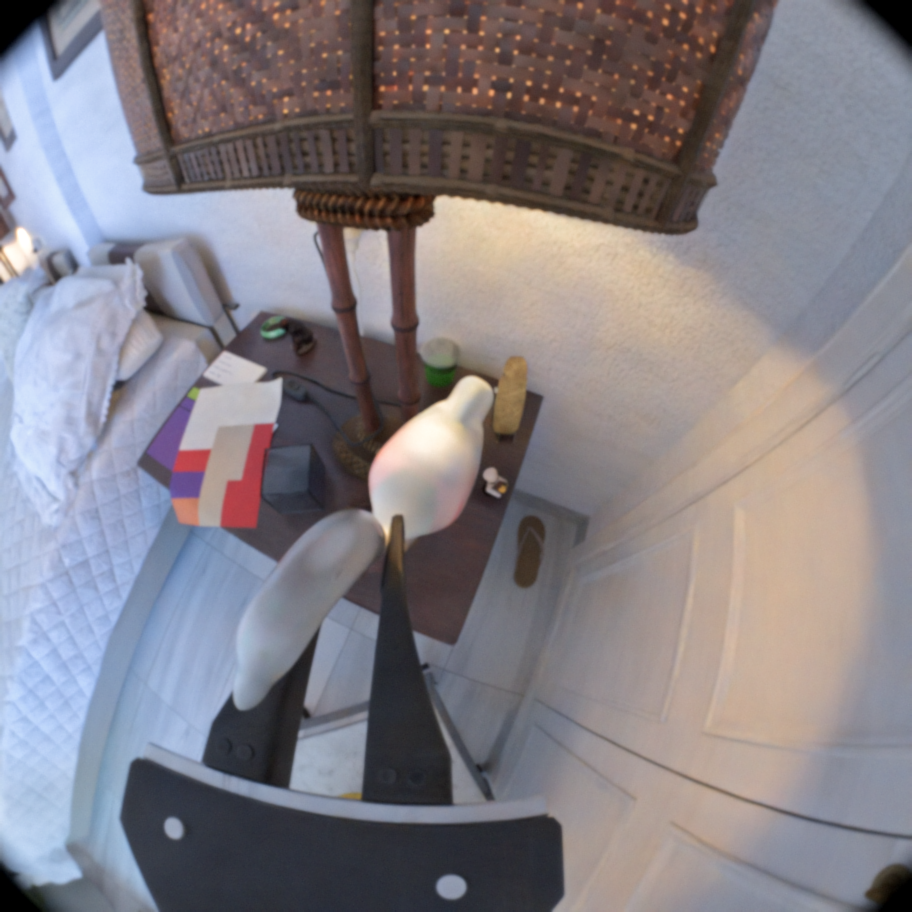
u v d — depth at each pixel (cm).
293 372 62.5
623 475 82.3
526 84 6.4
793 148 15.7
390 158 9.0
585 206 9.7
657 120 6.6
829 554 20.3
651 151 7.7
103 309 43.6
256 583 95.1
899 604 10.5
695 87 5.1
